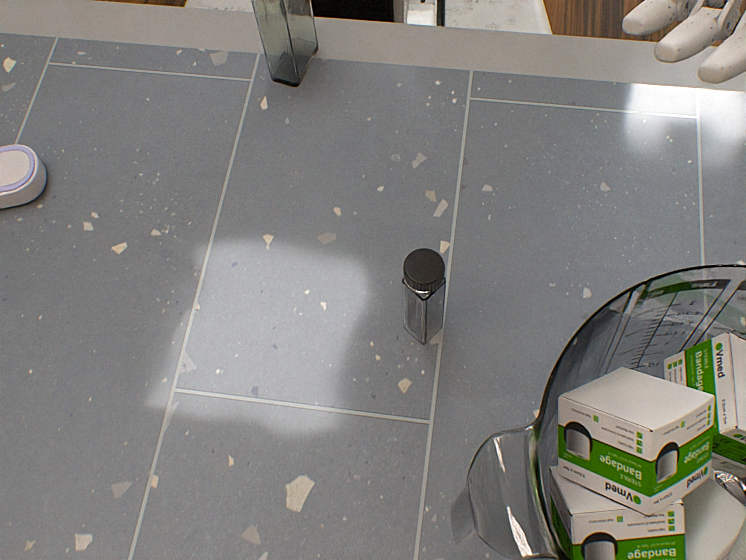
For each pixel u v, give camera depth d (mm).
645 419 355
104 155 595
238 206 571
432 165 577
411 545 467
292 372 516
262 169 583
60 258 560
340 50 626
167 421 506
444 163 577
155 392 515
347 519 475
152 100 614
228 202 572
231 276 547
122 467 495
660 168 566
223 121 603
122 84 622
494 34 625
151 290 546
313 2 879
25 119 613
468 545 466
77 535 479
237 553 470
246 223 564
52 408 514
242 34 638
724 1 325
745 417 375
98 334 534
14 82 629
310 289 540
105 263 557
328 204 567
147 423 506
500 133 585
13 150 574
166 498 486
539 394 502
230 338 528
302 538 472
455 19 1071
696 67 602
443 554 464
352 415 502
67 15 656
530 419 495
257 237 559
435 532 470
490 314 526
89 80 626
